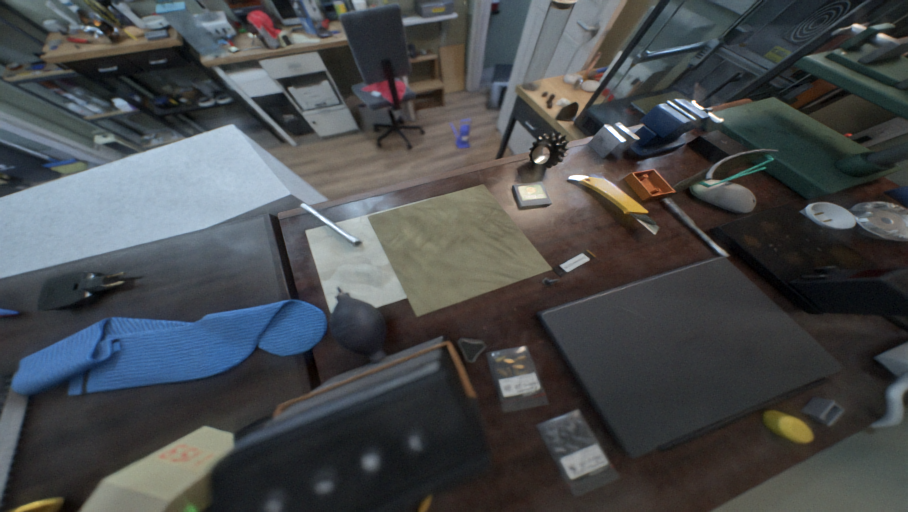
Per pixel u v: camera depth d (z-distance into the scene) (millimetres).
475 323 251
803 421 214
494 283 269
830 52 284
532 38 1267
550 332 235
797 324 234
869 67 260
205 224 596
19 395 211
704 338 228
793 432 198
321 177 1819
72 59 1121
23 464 196
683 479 197
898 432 232
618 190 310
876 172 298
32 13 1156
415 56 1797
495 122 2103
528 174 341
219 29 1290
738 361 219
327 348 239
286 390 219
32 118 1513
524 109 1014
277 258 277
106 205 620
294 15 1351
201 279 266
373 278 271
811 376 214
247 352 229
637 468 199
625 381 212
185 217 605
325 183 1794
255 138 2004
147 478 153
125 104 1504
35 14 1161
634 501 191
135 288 261
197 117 1857
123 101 1506
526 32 1297
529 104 963
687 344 225
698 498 191
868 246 292
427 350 178
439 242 291
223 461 110
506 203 319
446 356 158
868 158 297
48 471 194
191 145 718
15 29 1096
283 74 1409
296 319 245
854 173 307
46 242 572
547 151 362
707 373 215
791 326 233
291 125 1904
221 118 1917
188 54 1250
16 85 1273
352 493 104
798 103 503
